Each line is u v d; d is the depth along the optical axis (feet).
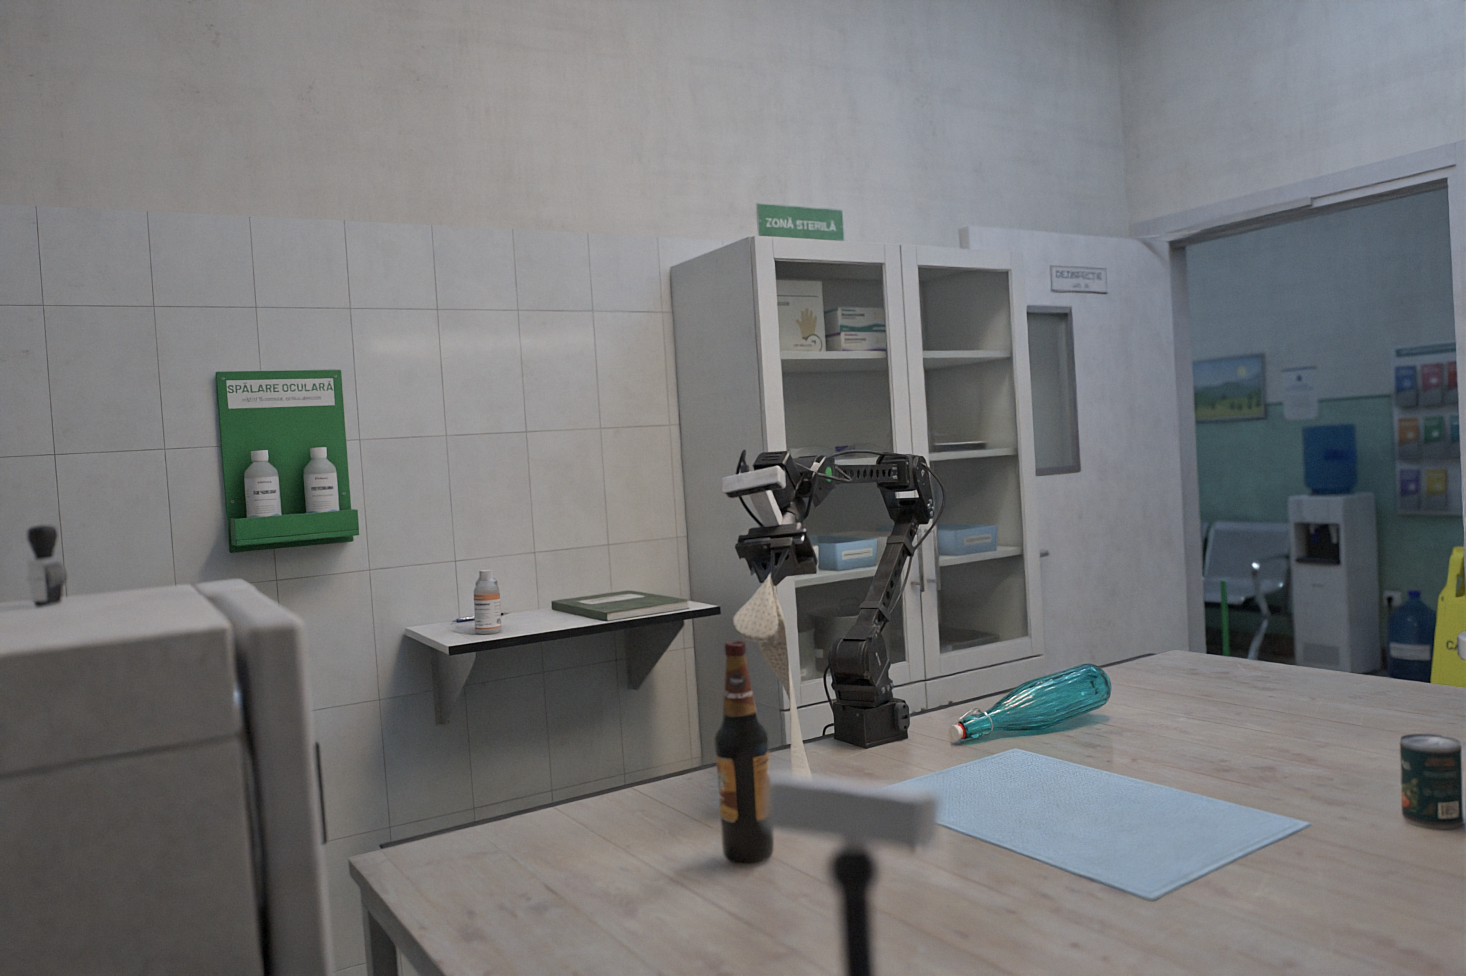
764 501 5.117
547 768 8.752
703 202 9.541
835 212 10.284
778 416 8.264
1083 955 3.425
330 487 7.602
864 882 1.823
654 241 9.286
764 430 8.234
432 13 8.290
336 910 7.884
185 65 7.389
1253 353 20.833
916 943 3.589
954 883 4.058
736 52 9.728
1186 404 12.427
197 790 2.915
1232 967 3.277
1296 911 3.620
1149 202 12.237
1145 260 11.806
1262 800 4.710
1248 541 20.842
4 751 2.683
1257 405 20.868
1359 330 19.080
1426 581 18.390
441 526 8.313
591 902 4.096
